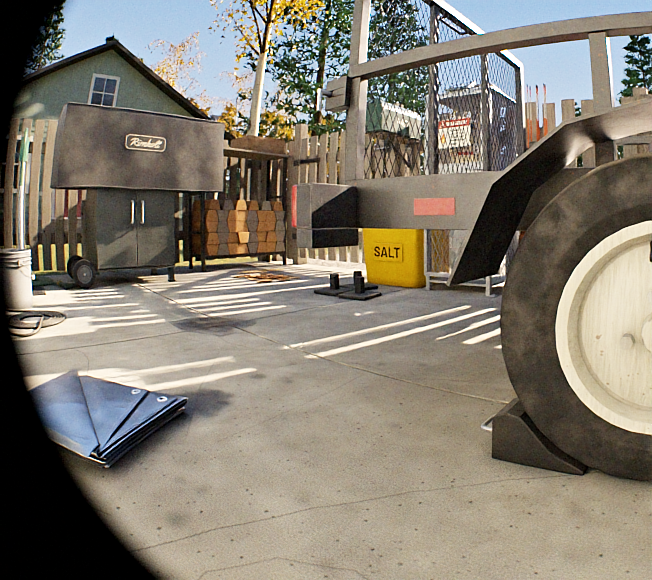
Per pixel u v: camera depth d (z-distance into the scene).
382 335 1.507
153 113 2.072
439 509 0.521
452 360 1.247
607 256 0.604
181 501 0.412
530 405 0.638
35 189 1.766
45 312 1.080
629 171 0.569
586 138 0.680
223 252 3.078
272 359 1.142
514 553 0.419
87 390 0.567
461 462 0.664
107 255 1.873
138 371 0.847
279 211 3.624
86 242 2.032
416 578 0.366
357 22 1.055
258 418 0.753
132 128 1.946
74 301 1.406
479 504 0.536
